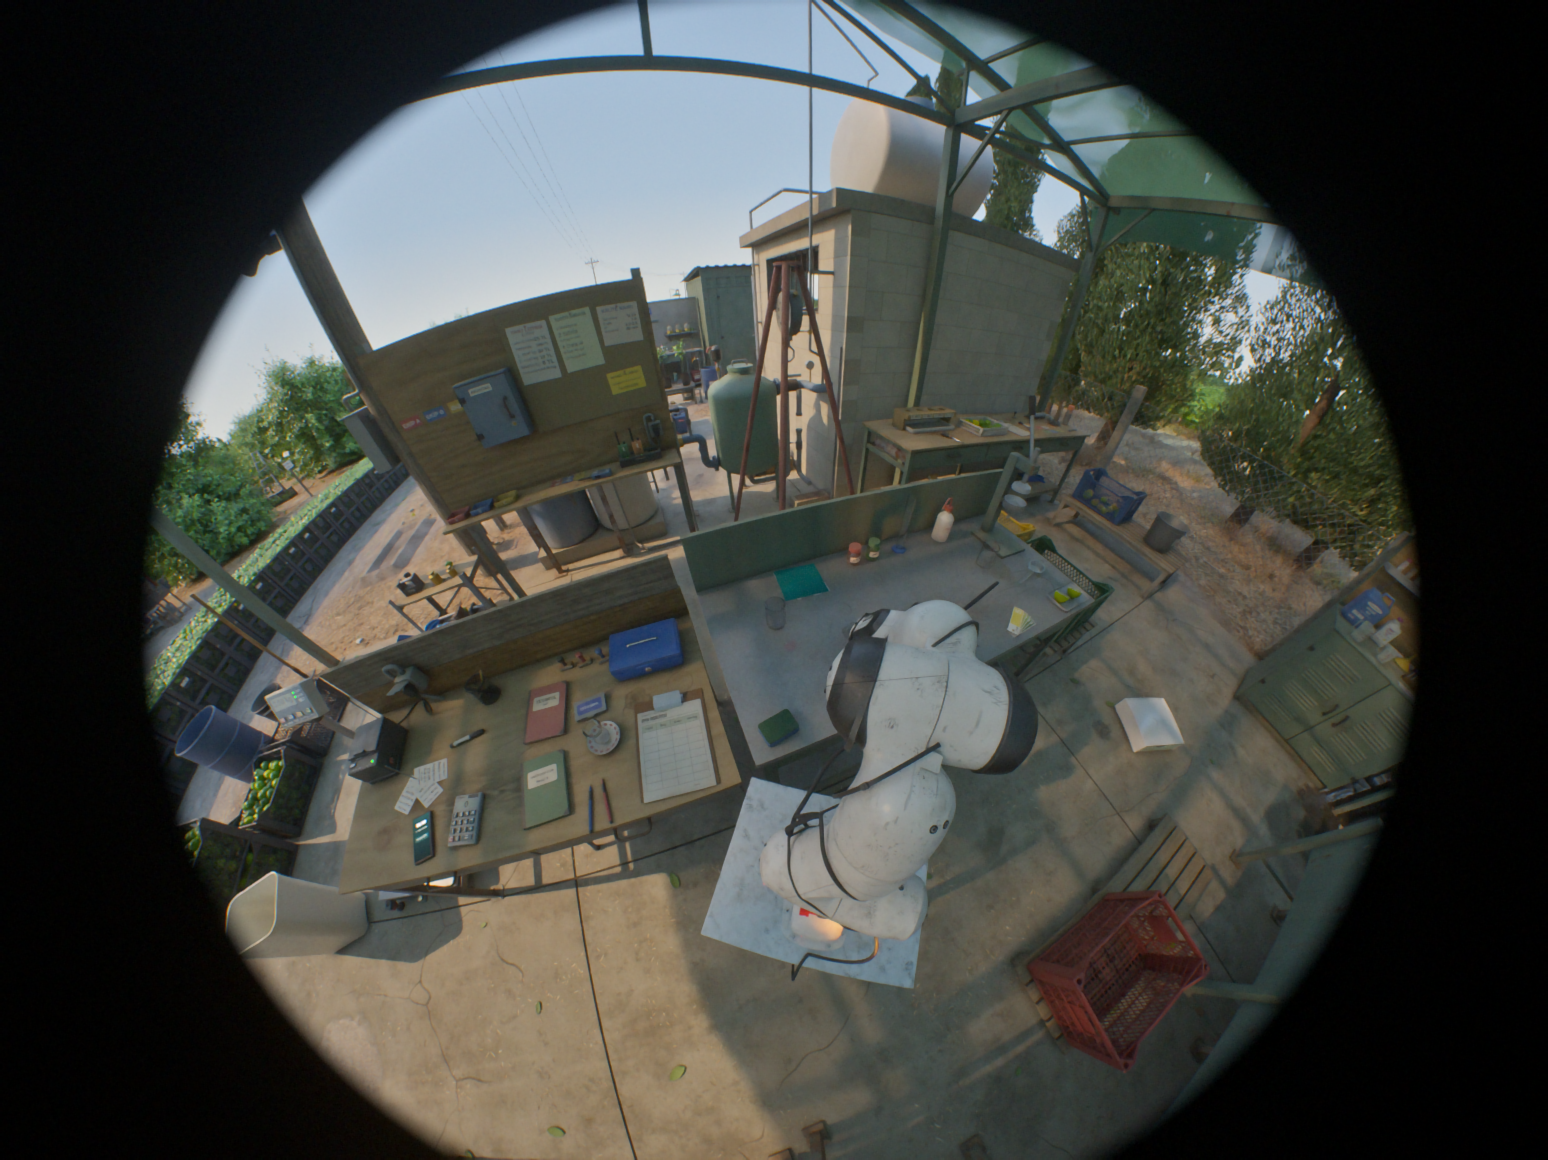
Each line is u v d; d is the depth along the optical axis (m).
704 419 5.226
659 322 6.107
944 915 1.134
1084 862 1.186
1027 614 1.130
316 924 0.709
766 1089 0.746
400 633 2.234
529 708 1.010
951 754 0.283
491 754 0.908
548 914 1.125
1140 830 1.227
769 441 2.711
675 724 0.993
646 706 1.035
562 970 0.983
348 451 6.213
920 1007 0.912
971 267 1.932
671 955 1.064
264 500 4.429
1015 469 1.204
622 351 1.532
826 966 0.557
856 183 1.845
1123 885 1.027
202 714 1.004
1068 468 3.004
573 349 1.424
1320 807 1.011
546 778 0.858
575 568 2.687
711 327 6.117
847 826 0.293
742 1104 0.709
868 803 0.270
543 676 1.112
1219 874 0.991
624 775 0.889
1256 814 1.118
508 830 0.762
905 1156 0.559
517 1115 0.587
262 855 0.868
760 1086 0.753
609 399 1.681
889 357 2.327
